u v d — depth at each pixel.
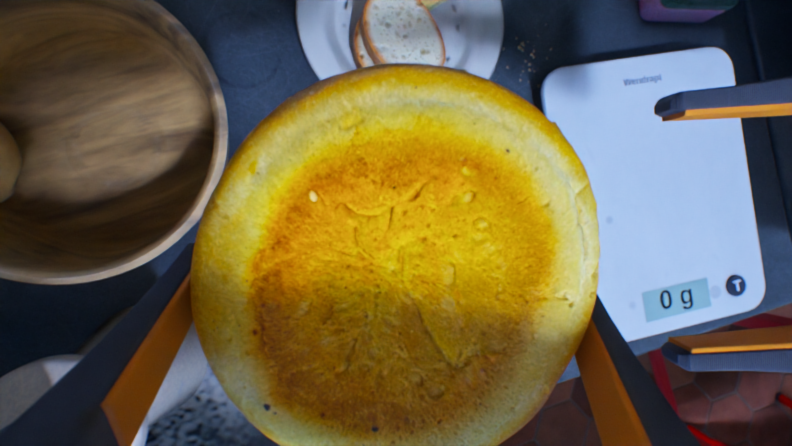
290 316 0.076
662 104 0.095
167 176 0.305
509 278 0.076
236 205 0.074
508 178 0.072
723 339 0.098
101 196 0.298
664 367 1.286
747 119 0.406
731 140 0.382
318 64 0.319
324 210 0.073
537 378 0.079
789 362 0.094
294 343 0.076
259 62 0.329
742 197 0.384
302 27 0.317
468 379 0.079
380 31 0.305
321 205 0.073
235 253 0.074
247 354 0.076
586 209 0.077
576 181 0.076
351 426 0.078
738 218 0.384
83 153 0.297
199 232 0.079
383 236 0.075
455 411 0.078
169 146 0.306
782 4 0.411
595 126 0.359
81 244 0.282
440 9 0.344
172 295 0.080
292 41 0.333
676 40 0.392
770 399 1.511
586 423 1.390
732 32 0.402
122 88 0.299
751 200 0.386
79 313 0.309
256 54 0.329
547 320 0.077
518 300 0.076
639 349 0.388
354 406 0.078
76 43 0.284
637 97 0.365
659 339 0.392
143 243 0.275
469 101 0.073
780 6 0.411
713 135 0.379
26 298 0.303
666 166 0.371
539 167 0.073
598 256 0.080
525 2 0.366
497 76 0.362
